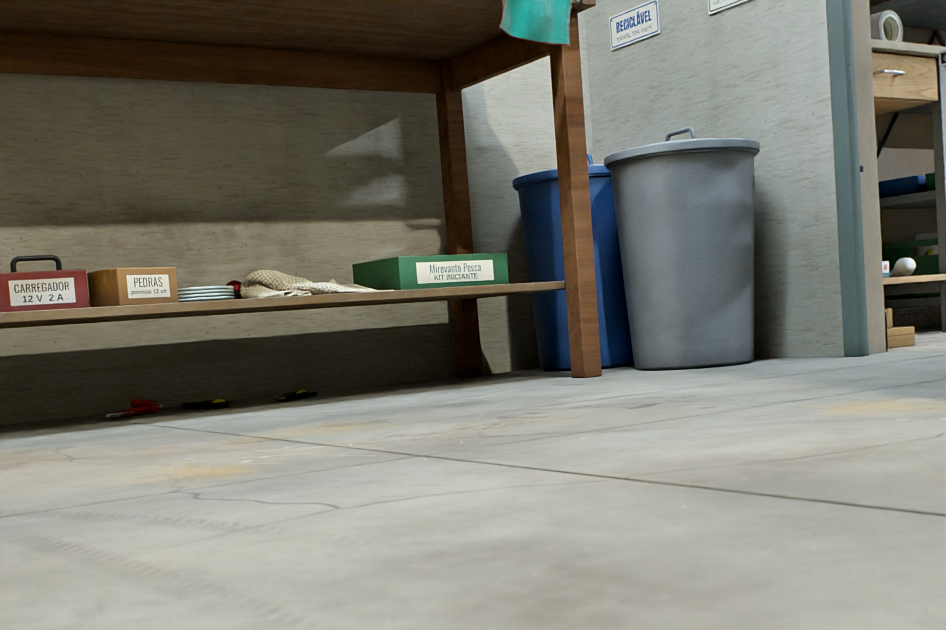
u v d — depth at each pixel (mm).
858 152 2604
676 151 2554
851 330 2635
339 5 2384
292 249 2828
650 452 1179
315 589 666
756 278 2858
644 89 3123
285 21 2475
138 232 2623
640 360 2709
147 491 1169
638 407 1723
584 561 687
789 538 709
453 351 3086
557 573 661
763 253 2831
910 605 539
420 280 2525
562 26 2421
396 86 2882
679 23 2988
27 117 2488
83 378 2564
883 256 3948
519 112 3184
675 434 1326
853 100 2591
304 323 2850
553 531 789
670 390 2019
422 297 2421
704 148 2550
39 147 2503
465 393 2366
